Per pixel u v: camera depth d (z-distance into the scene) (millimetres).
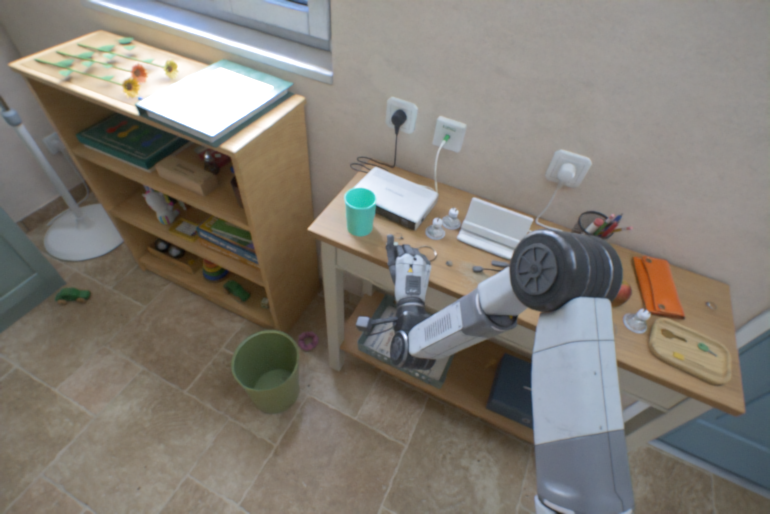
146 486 1317
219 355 1629
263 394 1315
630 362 821
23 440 1377
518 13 802
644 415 998
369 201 983
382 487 1365
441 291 927
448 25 874
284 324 1649
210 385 1547
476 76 920
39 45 1582
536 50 831
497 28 836
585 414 430
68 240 1902
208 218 1453
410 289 834
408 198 1041
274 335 1434
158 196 1464
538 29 805
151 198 1454
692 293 953
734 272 963
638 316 857
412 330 759
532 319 871
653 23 721
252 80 1127
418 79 987
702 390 792
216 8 1244
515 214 954
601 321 465
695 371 800
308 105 1192
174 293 1803
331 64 1124
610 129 871
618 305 891
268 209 1214
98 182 1502
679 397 861
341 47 1020
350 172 1301
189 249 1493
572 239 465
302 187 1354
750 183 823
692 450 1486
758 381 1146
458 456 1447
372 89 1061
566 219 1067
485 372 1450
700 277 988
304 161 1301
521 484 1403
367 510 1319
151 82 1143
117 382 1528
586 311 456
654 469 1468
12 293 1576
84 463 1346
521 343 975
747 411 1248
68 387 1503
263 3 1138
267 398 1349
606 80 812
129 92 1067
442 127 1021
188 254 1841
